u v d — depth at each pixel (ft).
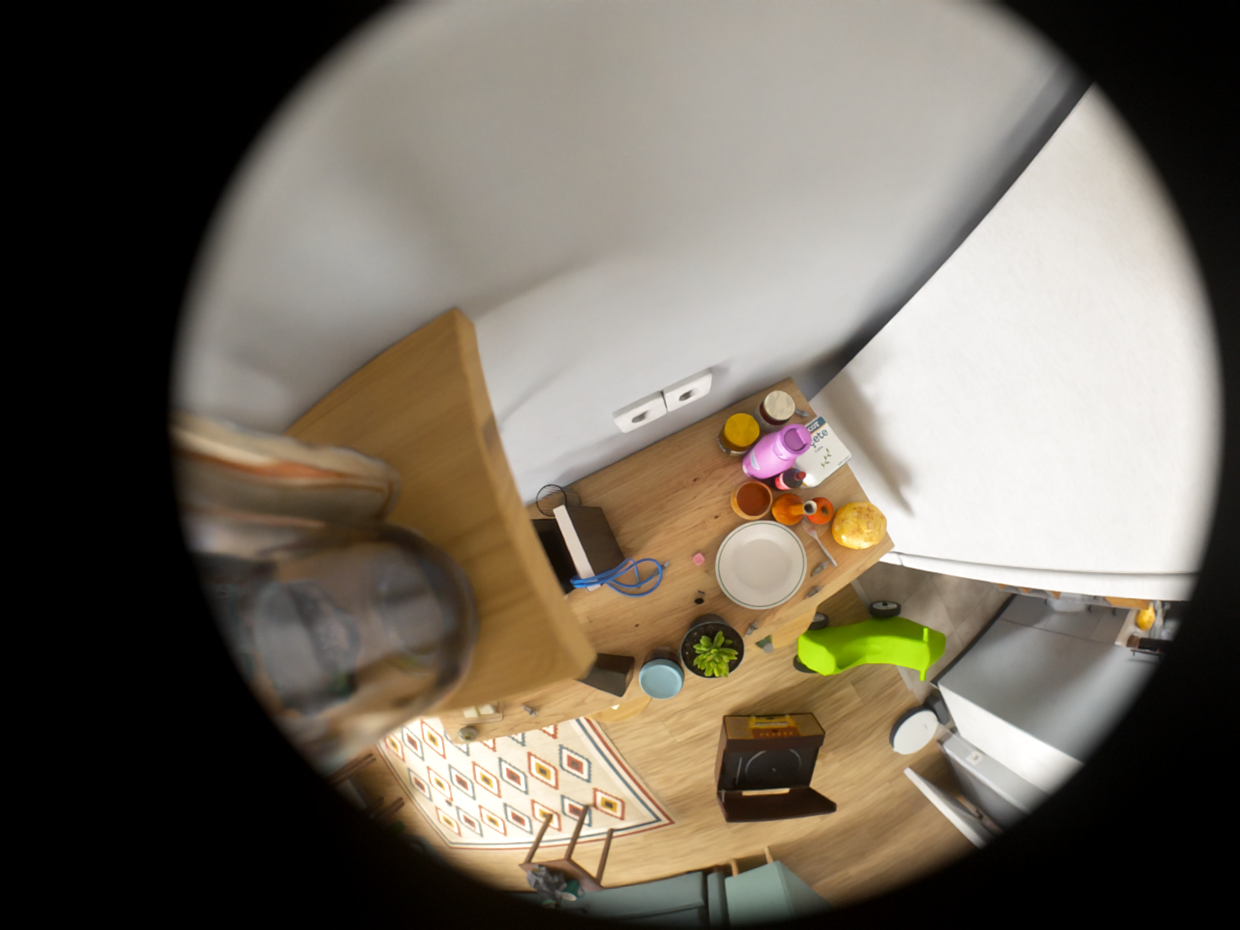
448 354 0.461
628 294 0.763
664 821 2.910
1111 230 0.420
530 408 1.002
